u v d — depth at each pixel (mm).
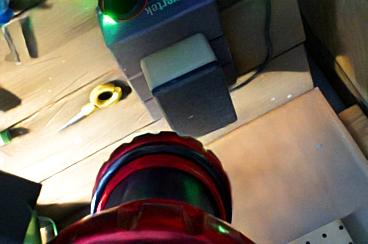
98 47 559
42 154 683
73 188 783
